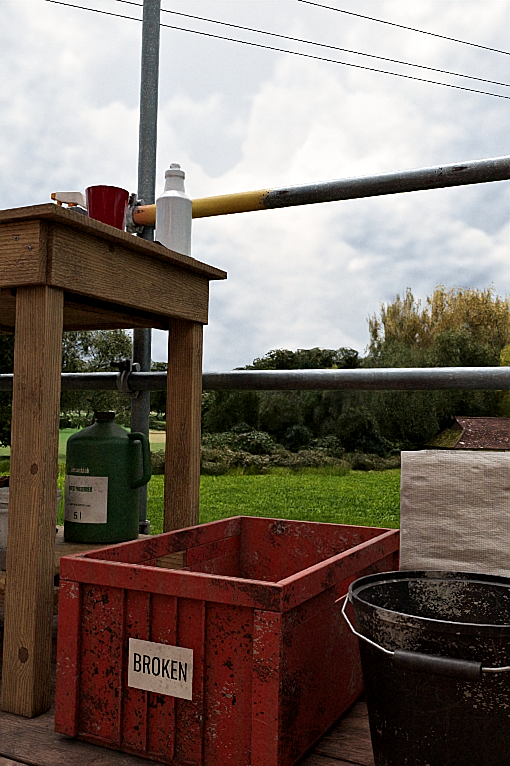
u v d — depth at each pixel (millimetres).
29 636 1205
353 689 1261
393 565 1488
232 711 996
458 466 1229
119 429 1661
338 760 1070
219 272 1687
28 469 1226
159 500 25894
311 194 1642
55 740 1117
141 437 1627
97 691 1100
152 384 1807
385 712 931
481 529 1210
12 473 1242
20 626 1215
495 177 1472
